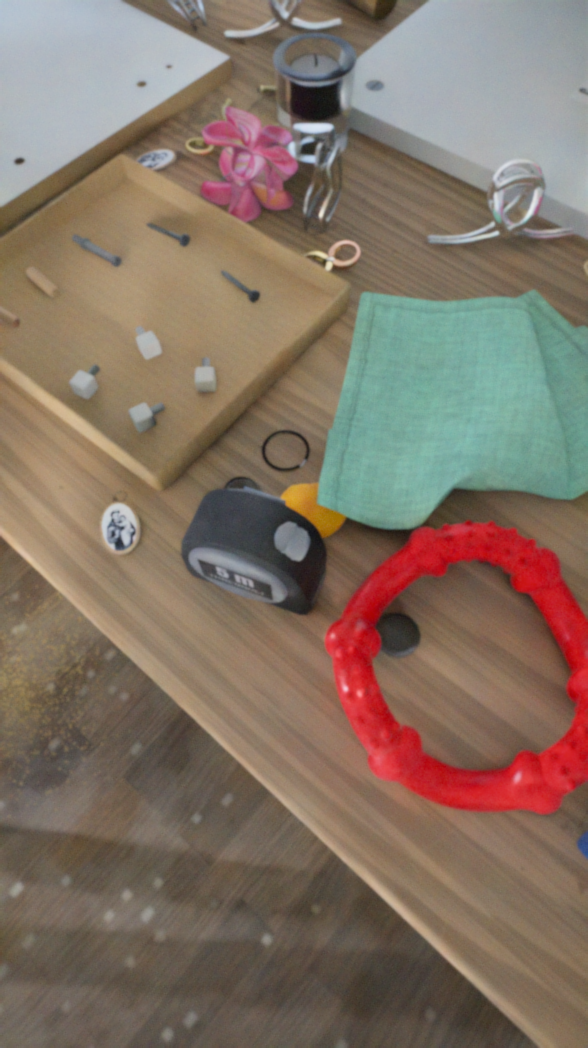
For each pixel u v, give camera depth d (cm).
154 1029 88.3
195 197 46.8
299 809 31.0
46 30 57.1
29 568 118.3
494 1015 88.7
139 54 55.4
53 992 90.2
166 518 37.8
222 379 41.8
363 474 38.4
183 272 46.0
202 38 59.5
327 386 41.9
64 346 43.1
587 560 36.5
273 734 32.4
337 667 30.5
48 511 38.1
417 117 51.3
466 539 32.9
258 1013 89.0
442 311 44.4
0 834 99.0
